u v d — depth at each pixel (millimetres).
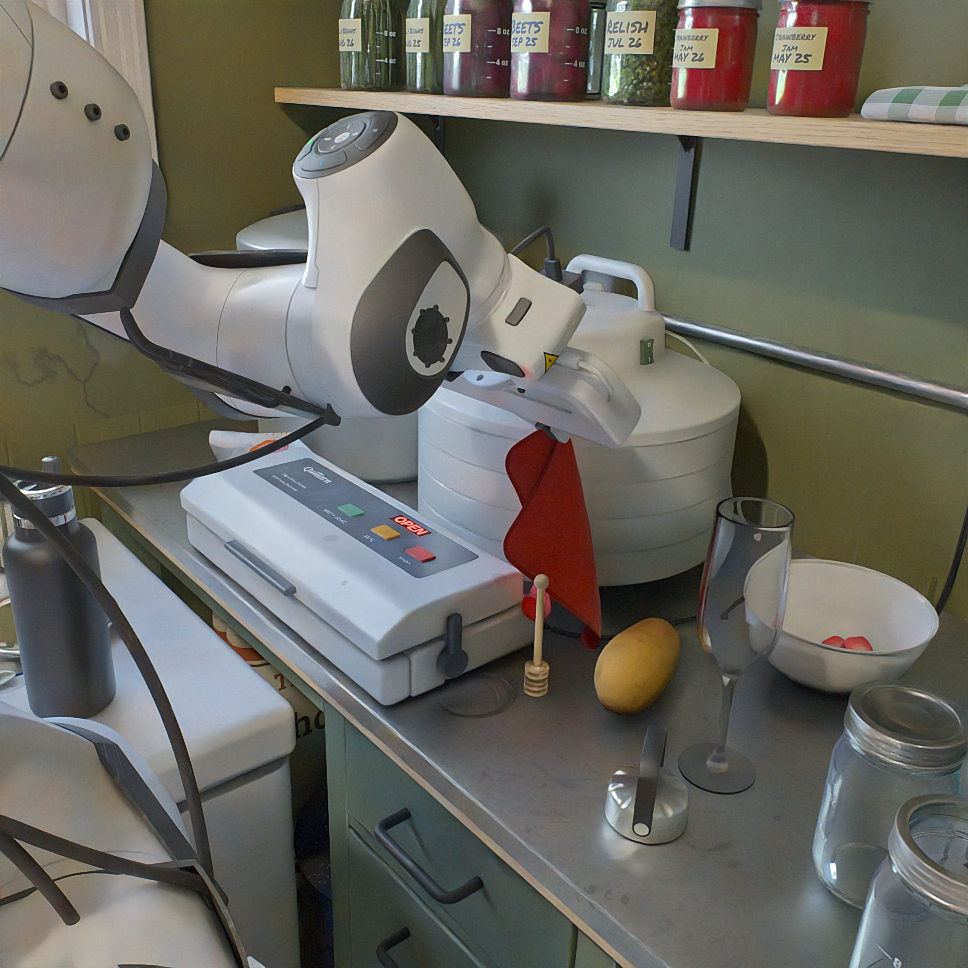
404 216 563
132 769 414
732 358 1113
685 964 579
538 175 1287
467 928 818
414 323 550
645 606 971
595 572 869
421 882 779
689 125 826
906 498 987
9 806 351
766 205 1035
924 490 970
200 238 1353
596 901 621
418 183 567
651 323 957
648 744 662
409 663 795
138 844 378
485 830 703
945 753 567
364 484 1012
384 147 549
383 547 878
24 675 840
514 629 864
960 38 850
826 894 632
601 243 1228
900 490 990
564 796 711
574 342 927
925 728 586
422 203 572
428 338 562
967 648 916
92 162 373
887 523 1009
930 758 567
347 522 924
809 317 1025
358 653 805
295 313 557
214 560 1006
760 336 1077
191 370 493
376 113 572
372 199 551
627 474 893
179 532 1094
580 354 675
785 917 614
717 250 1096
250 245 1157
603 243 1225
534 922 735
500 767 739
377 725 797
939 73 870
